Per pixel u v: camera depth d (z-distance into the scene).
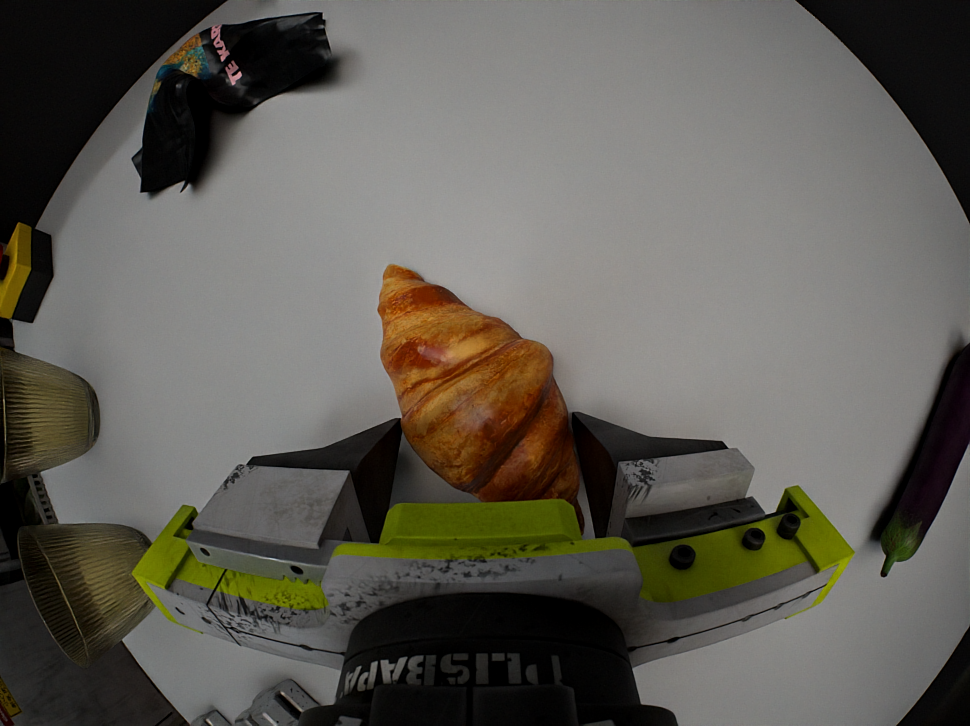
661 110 0.185
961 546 0.145
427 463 0.145
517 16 0.195
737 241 0.177
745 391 0.171
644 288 0.177
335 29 0.201
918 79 0.134
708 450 0.104
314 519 0.081
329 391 0.179
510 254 0.181
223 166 0.194
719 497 0.092
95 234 0.199
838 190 0.178
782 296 0.174
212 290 0.187
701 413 0.172
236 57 0.167
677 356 0.174
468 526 0.065
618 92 0.187
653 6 0.194
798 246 0.176
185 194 0.194
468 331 0.148
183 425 0.181
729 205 0.179
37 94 0.109
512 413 0.135
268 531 0.076
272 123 0.195
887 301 0.170
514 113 0.188
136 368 0.186
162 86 0.135
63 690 0.306
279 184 0.190
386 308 0.160
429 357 0.144
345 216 0.186
